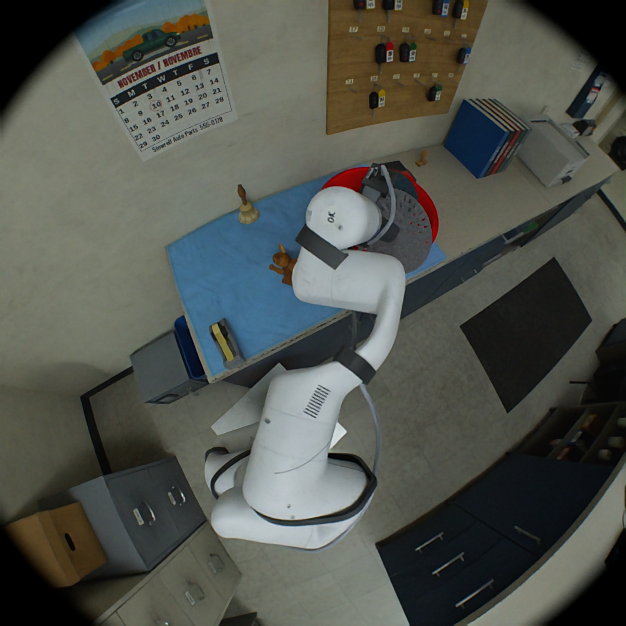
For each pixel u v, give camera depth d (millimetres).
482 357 1684
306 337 887
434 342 1729
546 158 938
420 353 1707
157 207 744
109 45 269
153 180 649
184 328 1468
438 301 1820
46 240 551
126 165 553
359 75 617
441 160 1054
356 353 264
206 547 1150
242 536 278
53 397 1217
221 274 861
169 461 1383
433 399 1613
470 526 996
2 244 439
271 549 1309
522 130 774
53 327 846
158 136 538
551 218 1463
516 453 1345
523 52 626
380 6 405
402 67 625
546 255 1977
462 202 971
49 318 793
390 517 1379
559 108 1080
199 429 1551
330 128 784
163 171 644
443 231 920
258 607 1148
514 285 1870
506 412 1566
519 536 718
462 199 977
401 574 909
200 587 866
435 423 1564
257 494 234
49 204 477
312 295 326
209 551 1146
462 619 491
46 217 498
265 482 236
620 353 1412
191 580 855
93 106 363
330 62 546
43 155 367
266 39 432
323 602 1173
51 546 482
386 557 1106
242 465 460
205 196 821
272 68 516
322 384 264
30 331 761
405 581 845
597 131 1767
